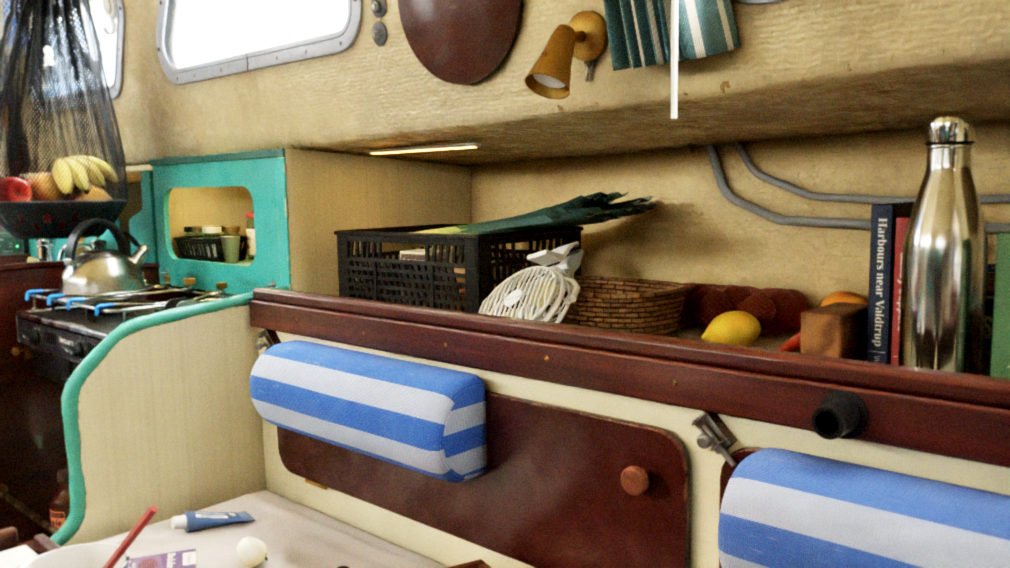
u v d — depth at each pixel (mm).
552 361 1077
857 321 1006
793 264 1437
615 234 1713
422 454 1126
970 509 711
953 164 857
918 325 875
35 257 2609
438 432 1108
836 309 1012
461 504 1224
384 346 1309
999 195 1194
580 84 1150
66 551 726
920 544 709
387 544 1339
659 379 968
